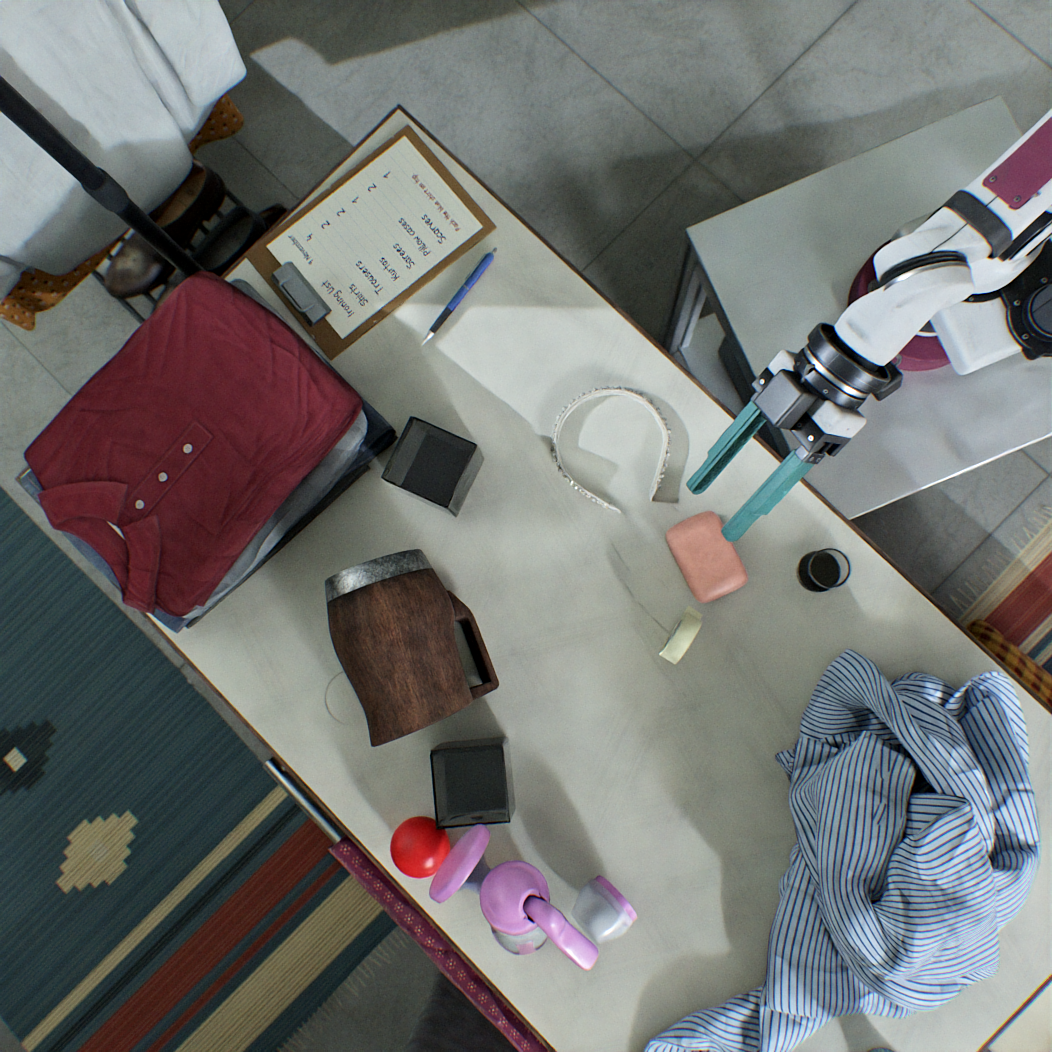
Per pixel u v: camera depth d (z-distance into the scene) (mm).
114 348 1916
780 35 1892
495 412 1096
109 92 1053
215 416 1036
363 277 1117
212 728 1823
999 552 1765
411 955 1761
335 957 1766
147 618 1098
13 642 1865
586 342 1097
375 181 1128
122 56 1013
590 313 1100
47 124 926
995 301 1037
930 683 1004
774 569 1058
